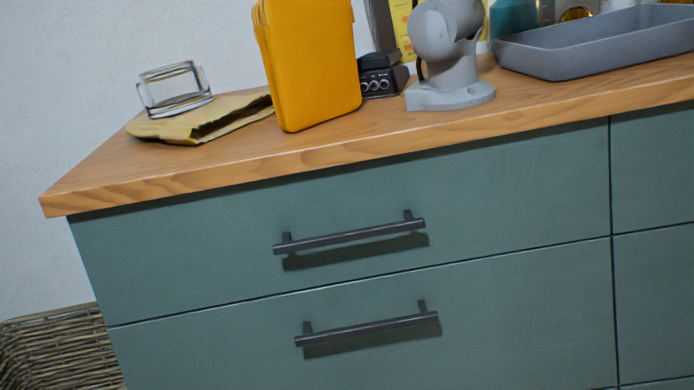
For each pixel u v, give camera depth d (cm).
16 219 127.3
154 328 81.5
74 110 120.3
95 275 78.4
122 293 79.5
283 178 75.3
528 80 84.2
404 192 76.9
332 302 81.8
